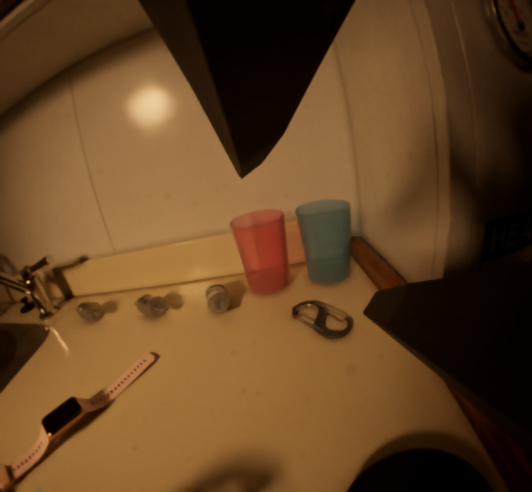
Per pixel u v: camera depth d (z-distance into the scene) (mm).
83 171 347
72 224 379
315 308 272
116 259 386
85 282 405
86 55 273
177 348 249
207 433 150
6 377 199
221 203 366
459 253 168
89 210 370
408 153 197
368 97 243
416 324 56
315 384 177
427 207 186
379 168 267
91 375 215
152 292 385
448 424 108
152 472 118
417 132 174
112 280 401
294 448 129
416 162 188
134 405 178
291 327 251
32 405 166
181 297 354
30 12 129
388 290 78
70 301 401
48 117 311
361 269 327
